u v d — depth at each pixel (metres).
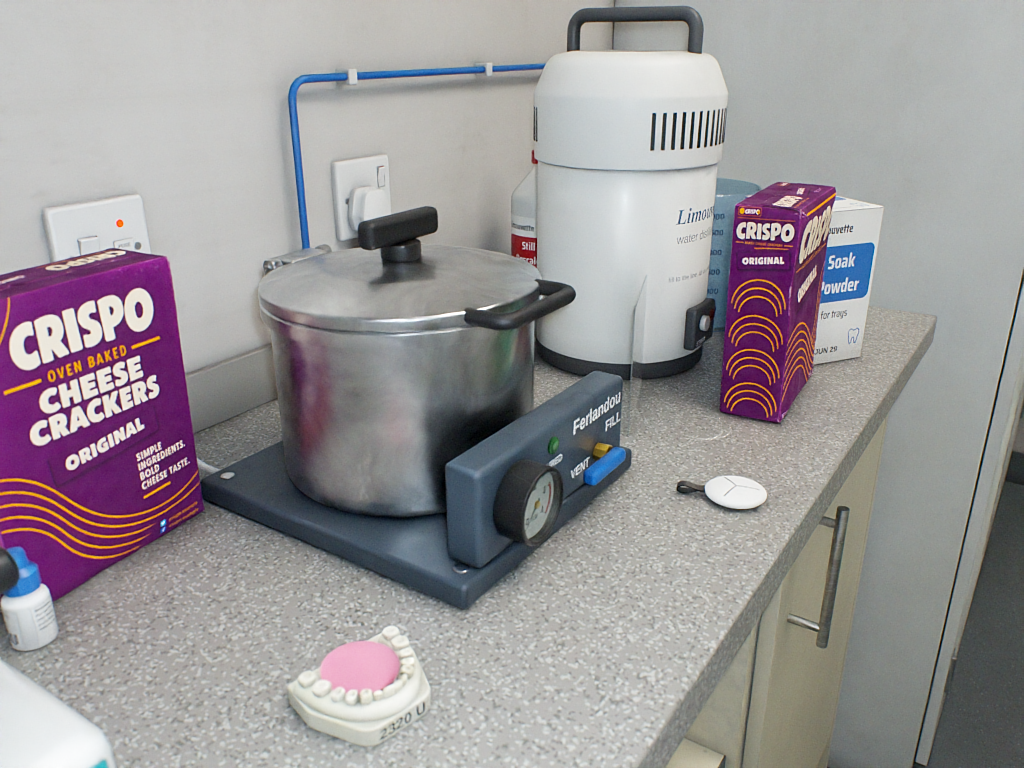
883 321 1.153
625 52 0.858
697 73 0.855
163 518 0.649
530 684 0.508
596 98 0.846
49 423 0.550
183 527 0.673
